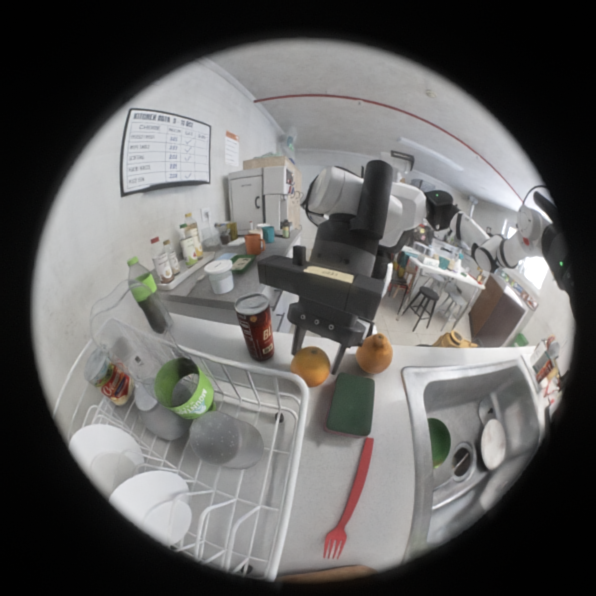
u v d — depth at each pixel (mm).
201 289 476
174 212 534
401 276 1582
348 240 163
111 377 119
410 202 380
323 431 192
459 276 1180
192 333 324
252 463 127
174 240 595
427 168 1663
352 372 274
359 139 1466
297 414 213
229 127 565
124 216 275
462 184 1442
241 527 59
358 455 159
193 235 587
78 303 151
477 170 684
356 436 170
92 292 212
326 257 175
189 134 339
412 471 120
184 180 496
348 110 743
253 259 649
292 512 91
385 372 272
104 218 187
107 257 256
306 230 3313
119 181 173
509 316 835
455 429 264
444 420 302
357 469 142
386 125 852
